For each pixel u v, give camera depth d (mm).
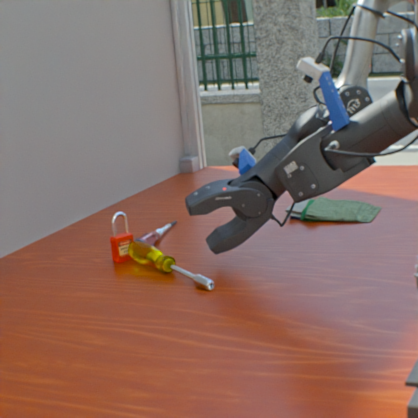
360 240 1532
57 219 1805
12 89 1663
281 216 1751
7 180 1654
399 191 1867
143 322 1232
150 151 2157
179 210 1883
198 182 2156
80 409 972
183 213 1853
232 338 1143
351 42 1401
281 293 1299
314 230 1625
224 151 5990
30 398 1010
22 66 1690
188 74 2266
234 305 1267
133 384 1028
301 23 5506
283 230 1646
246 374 1028
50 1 1768
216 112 5945
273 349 1094
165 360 1091
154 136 2175
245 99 5819
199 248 1579
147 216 1856
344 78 1407
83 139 1889
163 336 1172
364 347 1071
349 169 1274
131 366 1081
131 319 1248
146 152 2139
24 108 1699
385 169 2105
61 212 1818
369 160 1294
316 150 1271
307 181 1277
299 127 1403
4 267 1570
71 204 1851
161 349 1128
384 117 1224
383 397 931
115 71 2004
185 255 1543
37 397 1011
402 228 1581
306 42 5582
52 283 1450
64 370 1085
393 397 928
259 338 1134
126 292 1370
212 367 1057
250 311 1237
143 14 2117
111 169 1995
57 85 1798
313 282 1334
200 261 1499
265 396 964
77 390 1023
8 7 1644
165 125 2226
